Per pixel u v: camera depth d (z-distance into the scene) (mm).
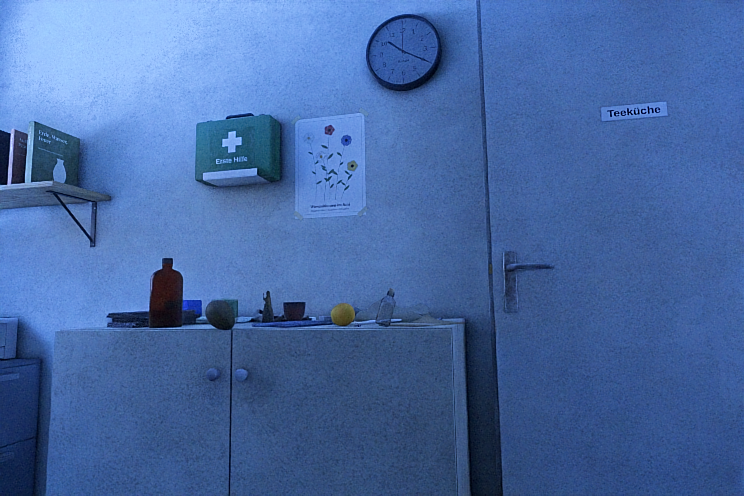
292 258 1941
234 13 2130
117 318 1540
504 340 1568
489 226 1644
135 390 1364
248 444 1266
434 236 1813
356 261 1876
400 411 1181
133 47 2244
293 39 2045
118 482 1346
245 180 1953
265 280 1959
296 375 1255
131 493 1333
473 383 1723
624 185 1543
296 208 1959
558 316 1542
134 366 1373
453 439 1144
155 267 2090
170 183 2117
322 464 1214
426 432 1161
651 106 1550
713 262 1468
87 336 1422
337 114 1960
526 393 1537
